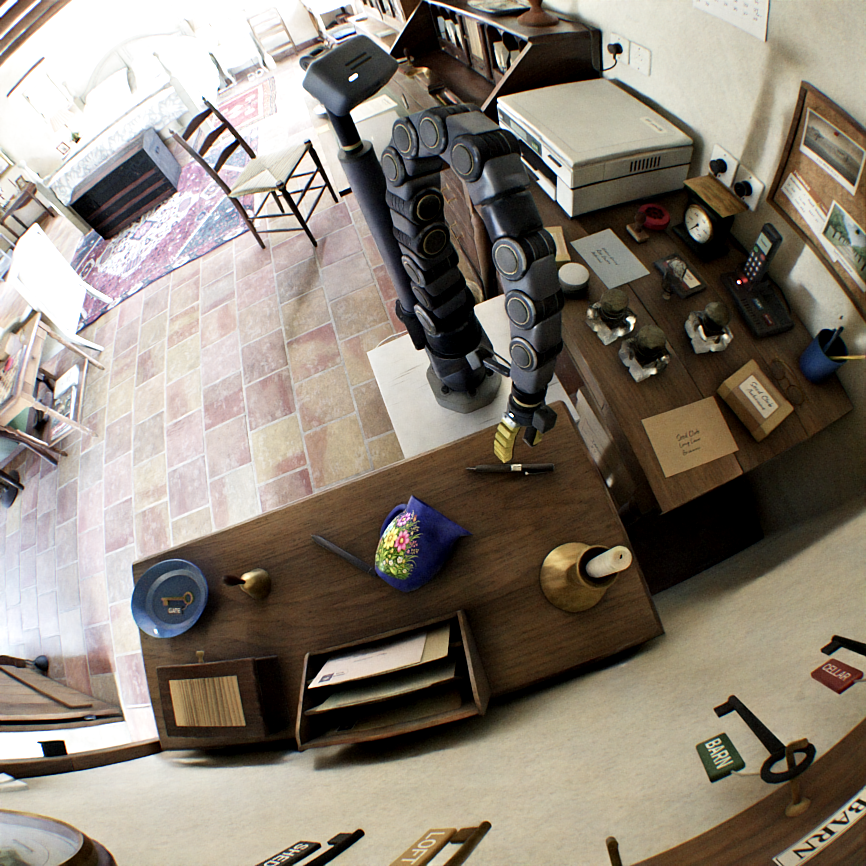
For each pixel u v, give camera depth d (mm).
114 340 2440
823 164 404
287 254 2222
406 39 1369
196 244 2540
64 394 2114
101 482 2016
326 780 403
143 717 1490
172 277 2486
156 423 2034
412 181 465
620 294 698
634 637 532
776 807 83
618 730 301
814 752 81
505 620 589
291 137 2818
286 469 1728
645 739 257
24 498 2214
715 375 692
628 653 574
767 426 598
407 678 518
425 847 147
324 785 385
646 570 1261
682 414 686
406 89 1317
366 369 1799
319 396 1813
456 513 663
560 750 310
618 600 556
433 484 689
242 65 3884
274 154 1924
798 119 393
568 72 891
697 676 334
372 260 2029
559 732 359
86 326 2635
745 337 698
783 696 193
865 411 559
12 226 4229
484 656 577
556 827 184
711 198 661
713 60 502
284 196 1825
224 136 3226
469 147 338
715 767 119
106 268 2878
